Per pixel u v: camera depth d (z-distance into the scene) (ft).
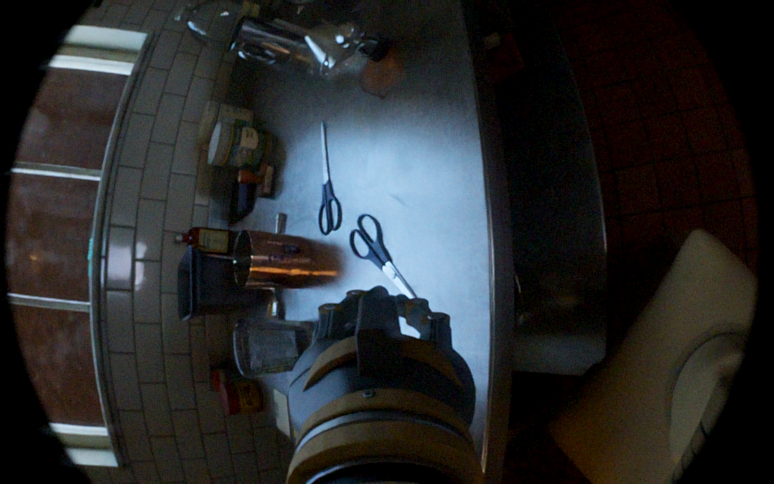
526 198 3.144
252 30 1.818
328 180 1.493
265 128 2.257
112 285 1.985
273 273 1.435
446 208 1.006
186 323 2.390
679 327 0.683
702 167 2.134
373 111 1.313
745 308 0.498
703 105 2.031
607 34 2.854
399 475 0.226
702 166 2.133
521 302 2.418
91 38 1.852
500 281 0.908
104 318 1.898
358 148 1.365
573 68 3.287
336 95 1.548
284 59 2.070
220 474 2.288
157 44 2.246
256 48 1.919
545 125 2.990
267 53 1.983
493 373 0.854
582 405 0.908
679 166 2.357
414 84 1.146
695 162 2.199
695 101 2.105
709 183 2.077
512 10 3.224
